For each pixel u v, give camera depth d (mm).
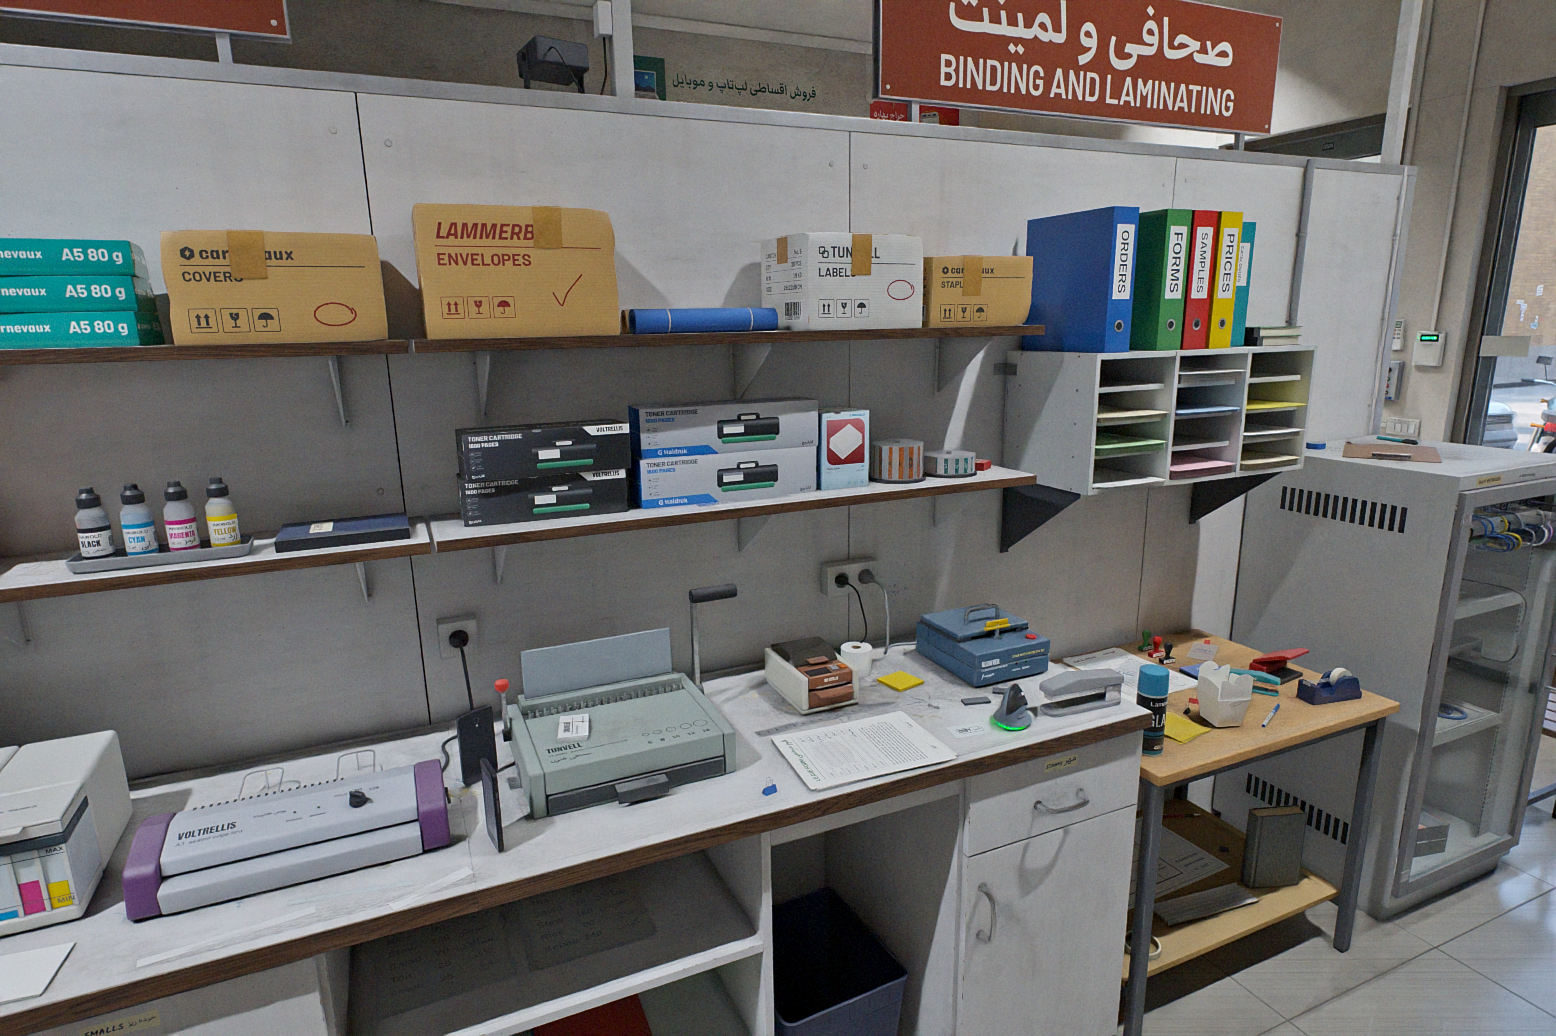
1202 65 2339
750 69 6739
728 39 6625
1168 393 2074
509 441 1590
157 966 1134
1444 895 2586
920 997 1908
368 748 1711
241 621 1635
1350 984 2251
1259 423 2400
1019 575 2402
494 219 1459
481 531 1580
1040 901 1808
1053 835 1783
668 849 1392
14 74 1349
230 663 1642
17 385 1428
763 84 6802
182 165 1458
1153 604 2646
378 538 1512
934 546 2262
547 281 1513
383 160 1576
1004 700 1737
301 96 1506
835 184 1944
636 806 1489
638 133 1748
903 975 1868
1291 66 5059
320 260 1370
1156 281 2008
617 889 1705
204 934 1193
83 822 1263
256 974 1186
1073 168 2198
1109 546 2520
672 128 1774
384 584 1726
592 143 1716
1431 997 2204
